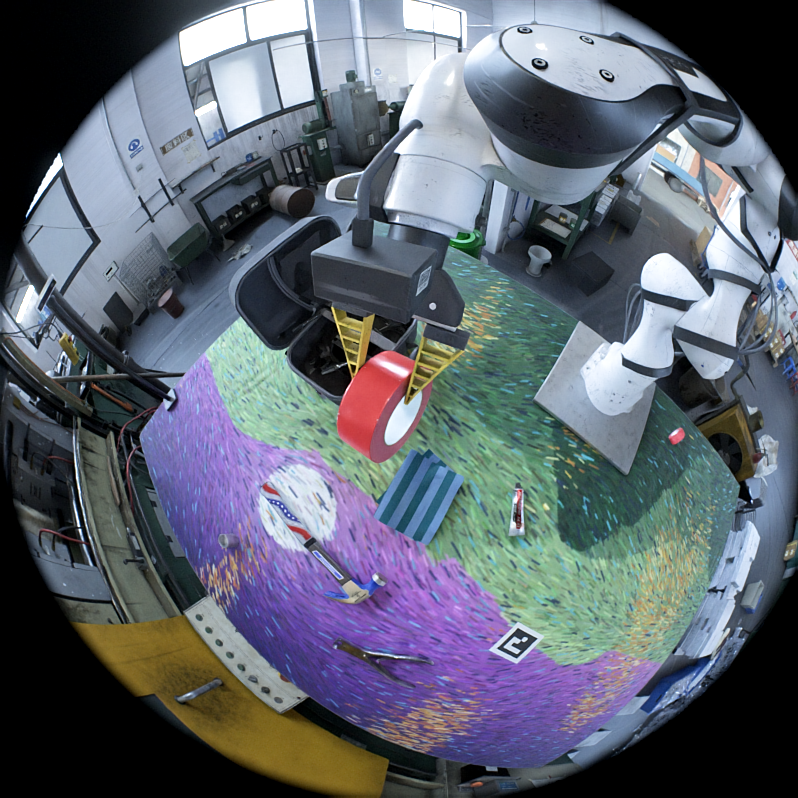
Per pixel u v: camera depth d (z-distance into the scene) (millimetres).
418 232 186
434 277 208
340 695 280
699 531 375
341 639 355
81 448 402
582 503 485
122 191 1083
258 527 482
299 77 1820
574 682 249
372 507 510
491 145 142
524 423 578
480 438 568
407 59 2362
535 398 588
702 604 498
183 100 826
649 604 319
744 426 774
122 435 739
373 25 1232
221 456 557
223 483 525
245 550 454
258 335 493
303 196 2481
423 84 114
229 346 711
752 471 626
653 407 570
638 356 407
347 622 390
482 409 597
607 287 2011
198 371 677
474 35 2119
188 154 1597
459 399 610
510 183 179
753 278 125
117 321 2004
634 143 53
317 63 1704
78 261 987
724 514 365
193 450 562
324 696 272
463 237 1662
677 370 1600
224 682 228
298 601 407
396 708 264
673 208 3722
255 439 578
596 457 528
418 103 124
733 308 180
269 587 417
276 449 567
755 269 113
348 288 145
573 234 1900
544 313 718
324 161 2893
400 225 187
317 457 559
